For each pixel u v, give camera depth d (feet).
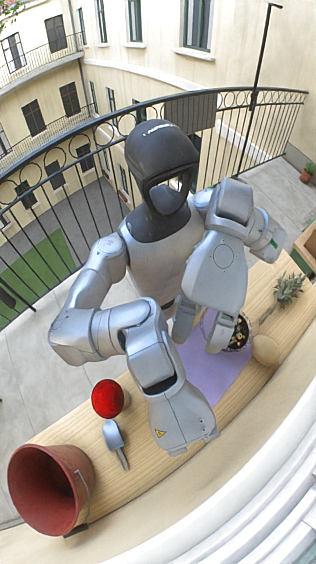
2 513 2.667
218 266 0.790
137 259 1.414
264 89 4.292
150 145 0.859
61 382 4.371
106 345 0.821
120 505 1.392
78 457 1.384
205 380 1.891
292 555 0.358
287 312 2.168
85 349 0.823
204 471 1.162
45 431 1.640
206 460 1.318
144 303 0.823
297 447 0.846
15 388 4.208
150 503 1.170
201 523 0.724
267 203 6.802
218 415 1.758
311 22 2.977
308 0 2.282
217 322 0.870
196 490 0.978
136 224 1.399
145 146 0.867
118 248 1.324
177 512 0.853
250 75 6.945
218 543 0.601
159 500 1.141
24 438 3.714
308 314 2.153
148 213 1.339
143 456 1.606
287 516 0.537
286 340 2.036
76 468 1.207
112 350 0.832
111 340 0.816
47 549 0.910
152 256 1.436
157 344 0.675
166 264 1.529
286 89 4.674
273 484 0.740
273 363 1.799
